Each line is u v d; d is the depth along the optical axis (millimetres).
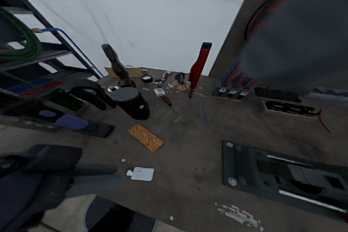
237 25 314
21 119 200
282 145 258
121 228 464
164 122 303
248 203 176
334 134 286
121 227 469
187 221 159
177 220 160
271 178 153
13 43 1184
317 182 110
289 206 175
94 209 544
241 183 189
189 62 807
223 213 166
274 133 284
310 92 387
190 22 570
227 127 295
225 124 303
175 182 196
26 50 454
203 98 395
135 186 190
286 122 314
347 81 380
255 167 165
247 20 298
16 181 73
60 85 683
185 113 333
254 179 155
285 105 319
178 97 396
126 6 575
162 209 168
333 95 373
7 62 483
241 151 205
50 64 1324
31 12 455
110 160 222
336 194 145
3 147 237
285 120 320
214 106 362
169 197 179
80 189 109
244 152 196
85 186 112
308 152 246
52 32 537
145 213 164
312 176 115
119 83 287
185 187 190
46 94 234
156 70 578
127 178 198
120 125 291
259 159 173
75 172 127
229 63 435
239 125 301
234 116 328
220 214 166
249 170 169
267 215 166
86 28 765
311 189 156
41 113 149
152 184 192
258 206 174
